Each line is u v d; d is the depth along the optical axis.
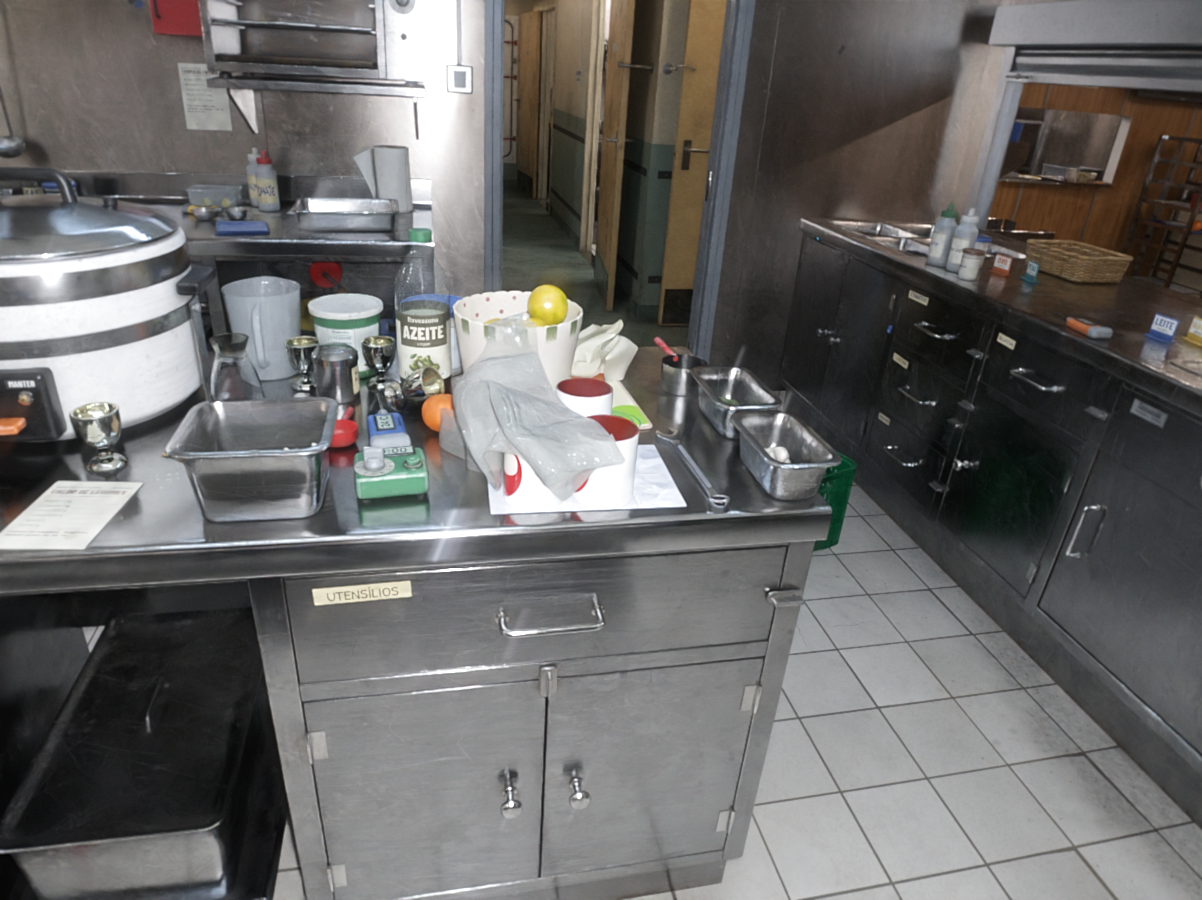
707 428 1.212
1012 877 1.508
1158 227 5.273
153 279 1.022
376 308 1.274
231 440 0.968
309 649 0.962
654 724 1.153
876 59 2.978
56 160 2.559
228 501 0.868
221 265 2.300
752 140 3.021
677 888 1.443
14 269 0.897
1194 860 1.559
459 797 1.138
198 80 2.540
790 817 1.610
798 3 2.827
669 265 4.533
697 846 1.314
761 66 2.902
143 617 1.513
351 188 2.778
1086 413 1.849
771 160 3.075
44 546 0.817
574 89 6.499
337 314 1.235
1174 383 1.592
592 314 4.844
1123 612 1.769
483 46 2.678
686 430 1.200
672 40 4.101
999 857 1.548
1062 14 2.581
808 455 1.058
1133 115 4.849
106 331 0.981
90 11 2.394
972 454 2.260
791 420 1.108
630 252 4.872
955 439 2.333
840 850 1.545
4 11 2.346
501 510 0.948
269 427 0.972
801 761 1.747
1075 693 1.967
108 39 2.439
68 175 2.568
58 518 0.867
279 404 0.964
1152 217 5.062
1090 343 1.804
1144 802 1.690
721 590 1.060
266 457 0.848
